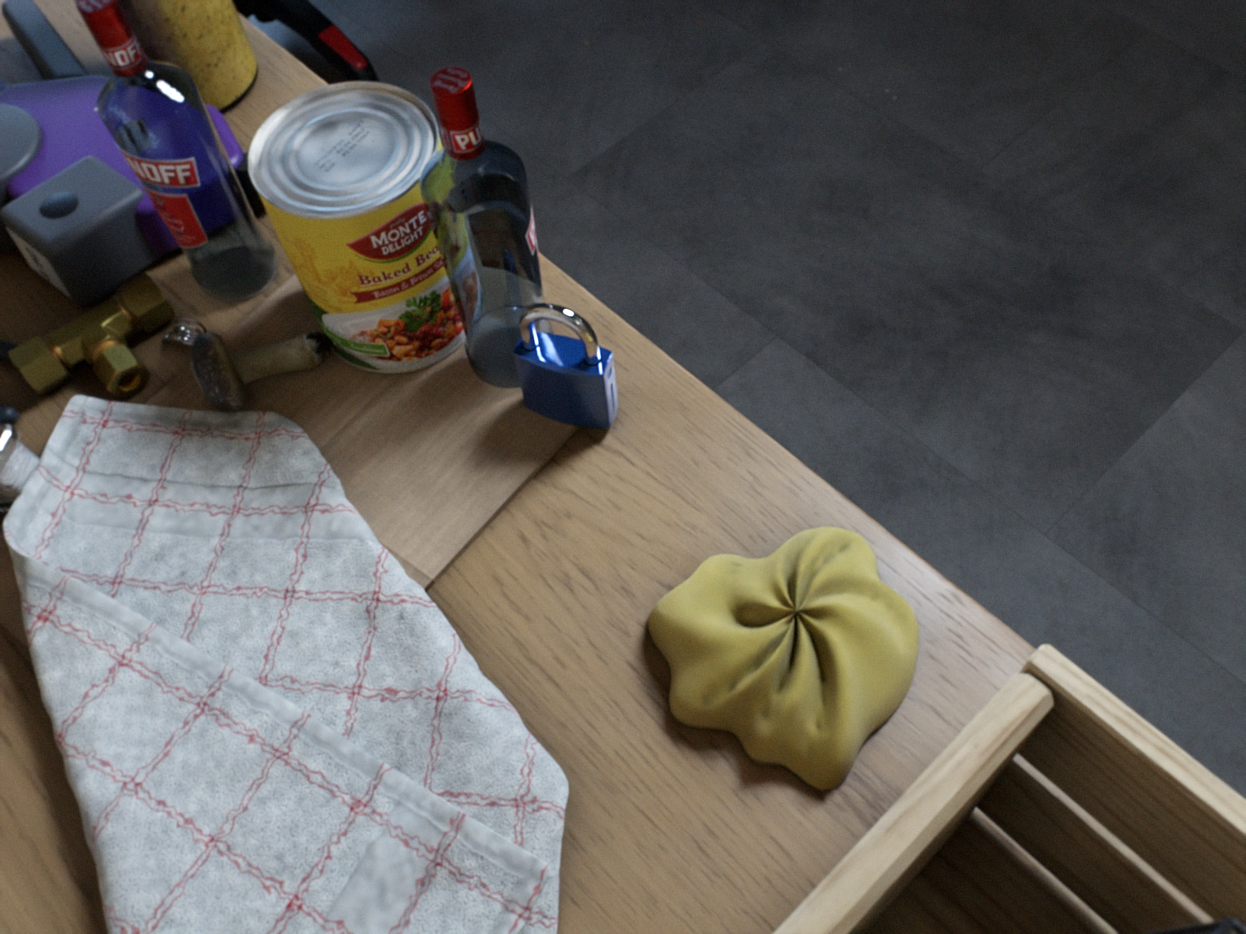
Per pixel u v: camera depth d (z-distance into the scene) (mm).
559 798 399
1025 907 379
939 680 431
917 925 378
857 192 1791
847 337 1643
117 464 496
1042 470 1510
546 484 486
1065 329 1629
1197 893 307
